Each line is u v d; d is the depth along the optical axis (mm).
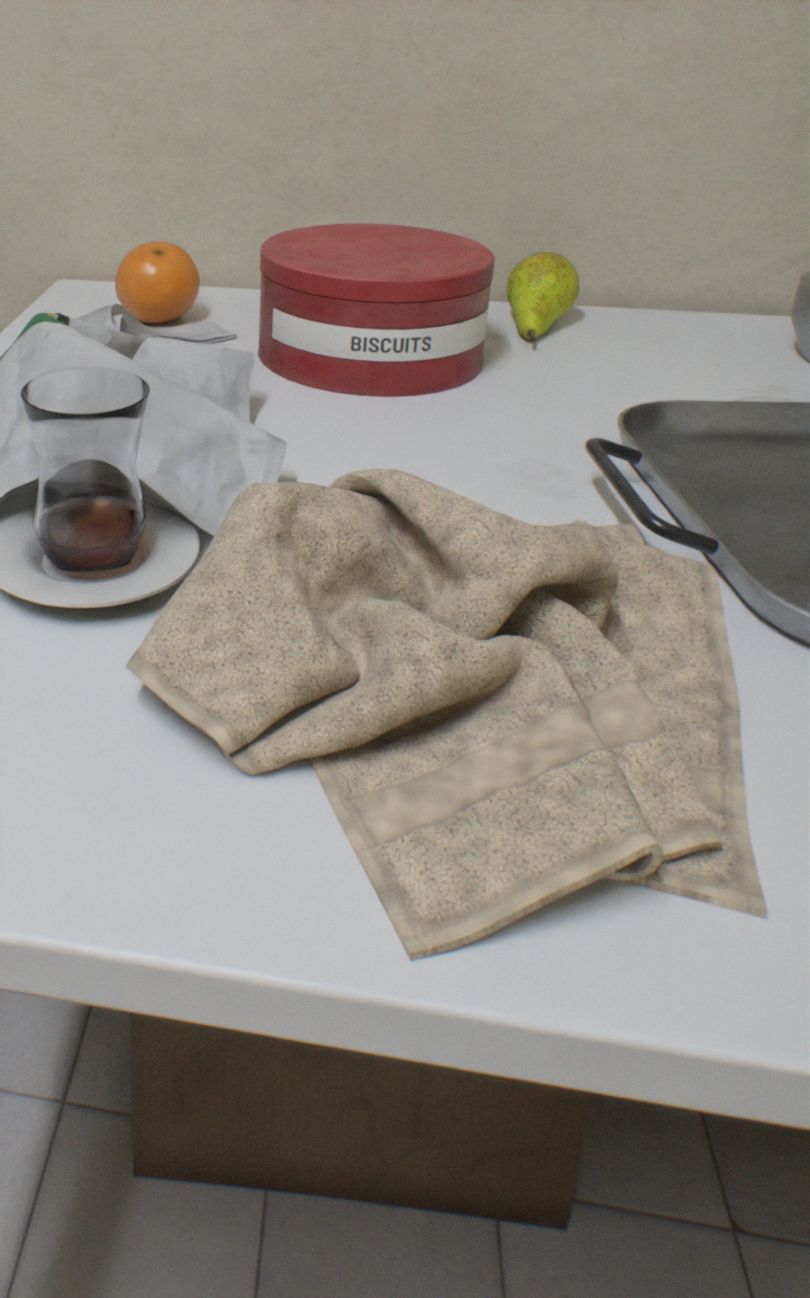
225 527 439
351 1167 912
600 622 439
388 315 712
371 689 384
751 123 868
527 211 926
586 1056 297
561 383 756
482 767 367
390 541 454
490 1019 299
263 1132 908
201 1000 317
